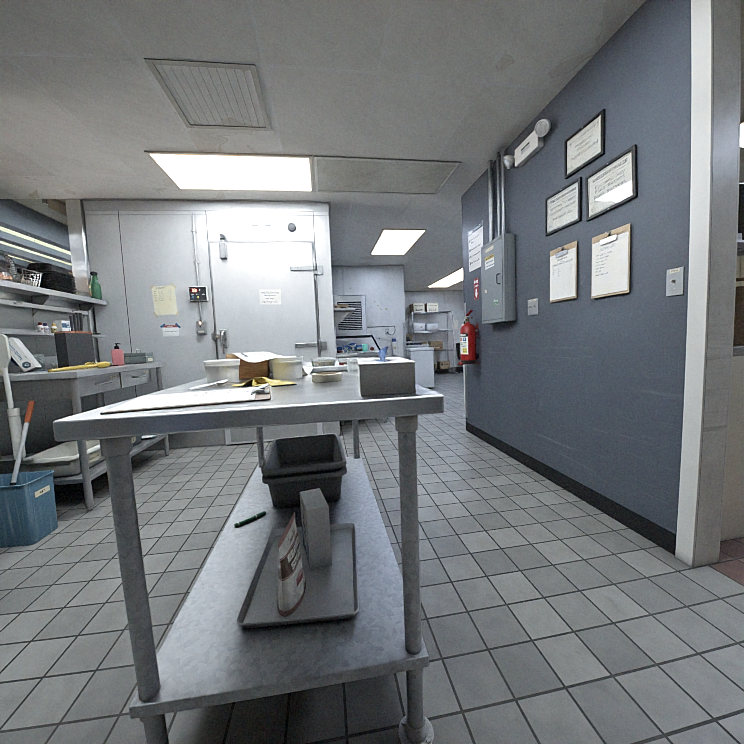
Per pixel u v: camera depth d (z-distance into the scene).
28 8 1.300
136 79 1.707
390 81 1.817
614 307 1.664
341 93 1.891
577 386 1.946
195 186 2.878
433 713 0.856
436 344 9.441
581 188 1.819
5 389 1.842
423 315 9.731
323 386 0.908
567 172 1.909
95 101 1.839
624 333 1.617
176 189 2.934
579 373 1.925
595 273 1.748
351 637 0.824
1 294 2.197
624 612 1.141
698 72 1.206
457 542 1.601
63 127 2.033
